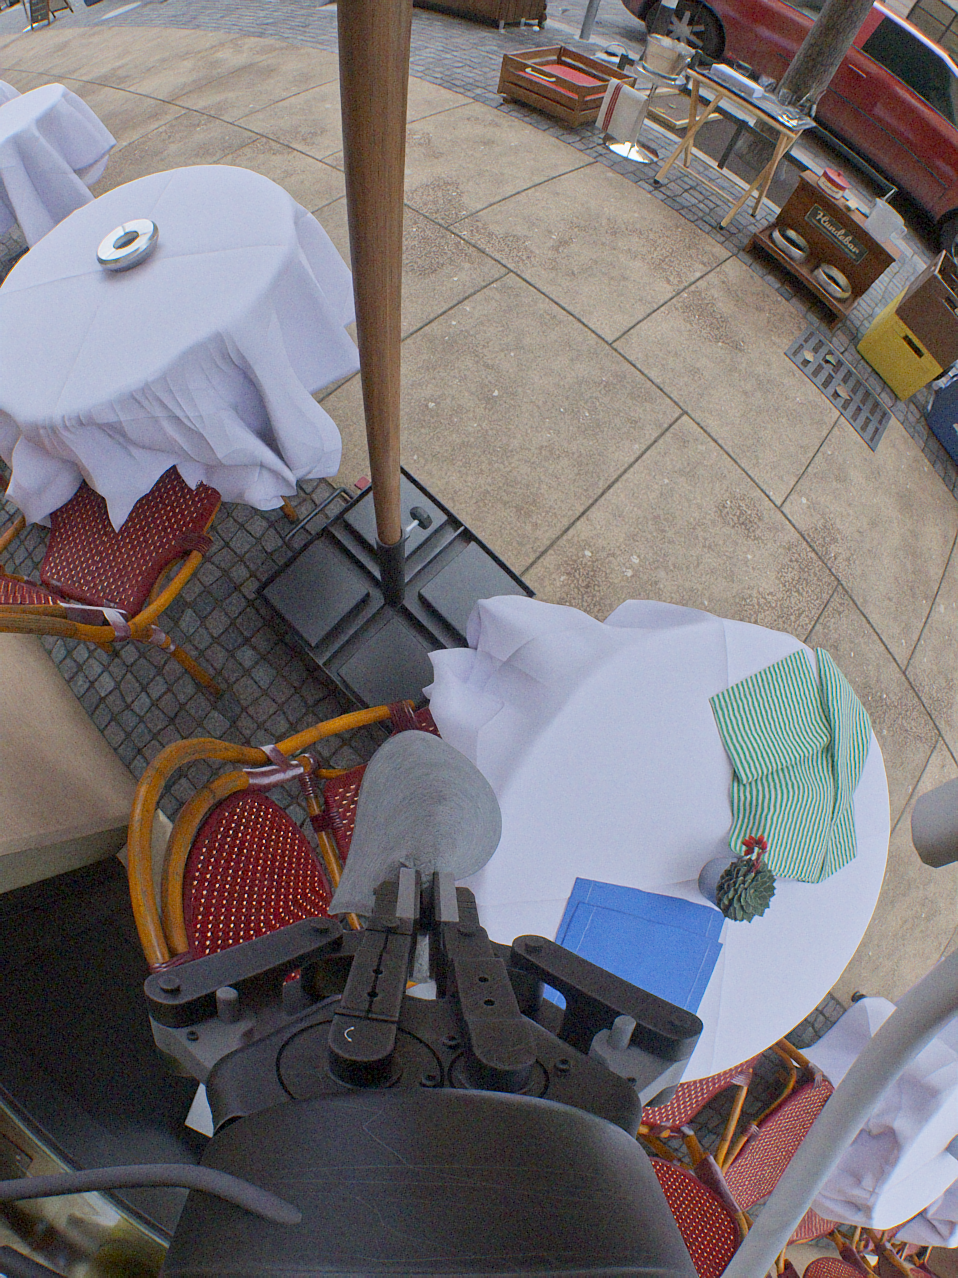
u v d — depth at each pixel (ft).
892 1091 2.371
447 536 4.278
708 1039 1.856
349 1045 0.273
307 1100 0.184
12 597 2.192
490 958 0.407
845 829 2.055
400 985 0.356
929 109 3.975
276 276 2.326
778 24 4.676
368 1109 0.173
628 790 2.024
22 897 2.537
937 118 3.996
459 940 0.456
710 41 6.222
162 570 2.987
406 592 4.181
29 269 2.248
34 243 3.859
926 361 4.784
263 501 3.008
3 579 2.382
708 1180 2.047
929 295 4.061
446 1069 0.291
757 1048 1.849
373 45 0.503
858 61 4.230
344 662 4.060
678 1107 2.604
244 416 2.800
